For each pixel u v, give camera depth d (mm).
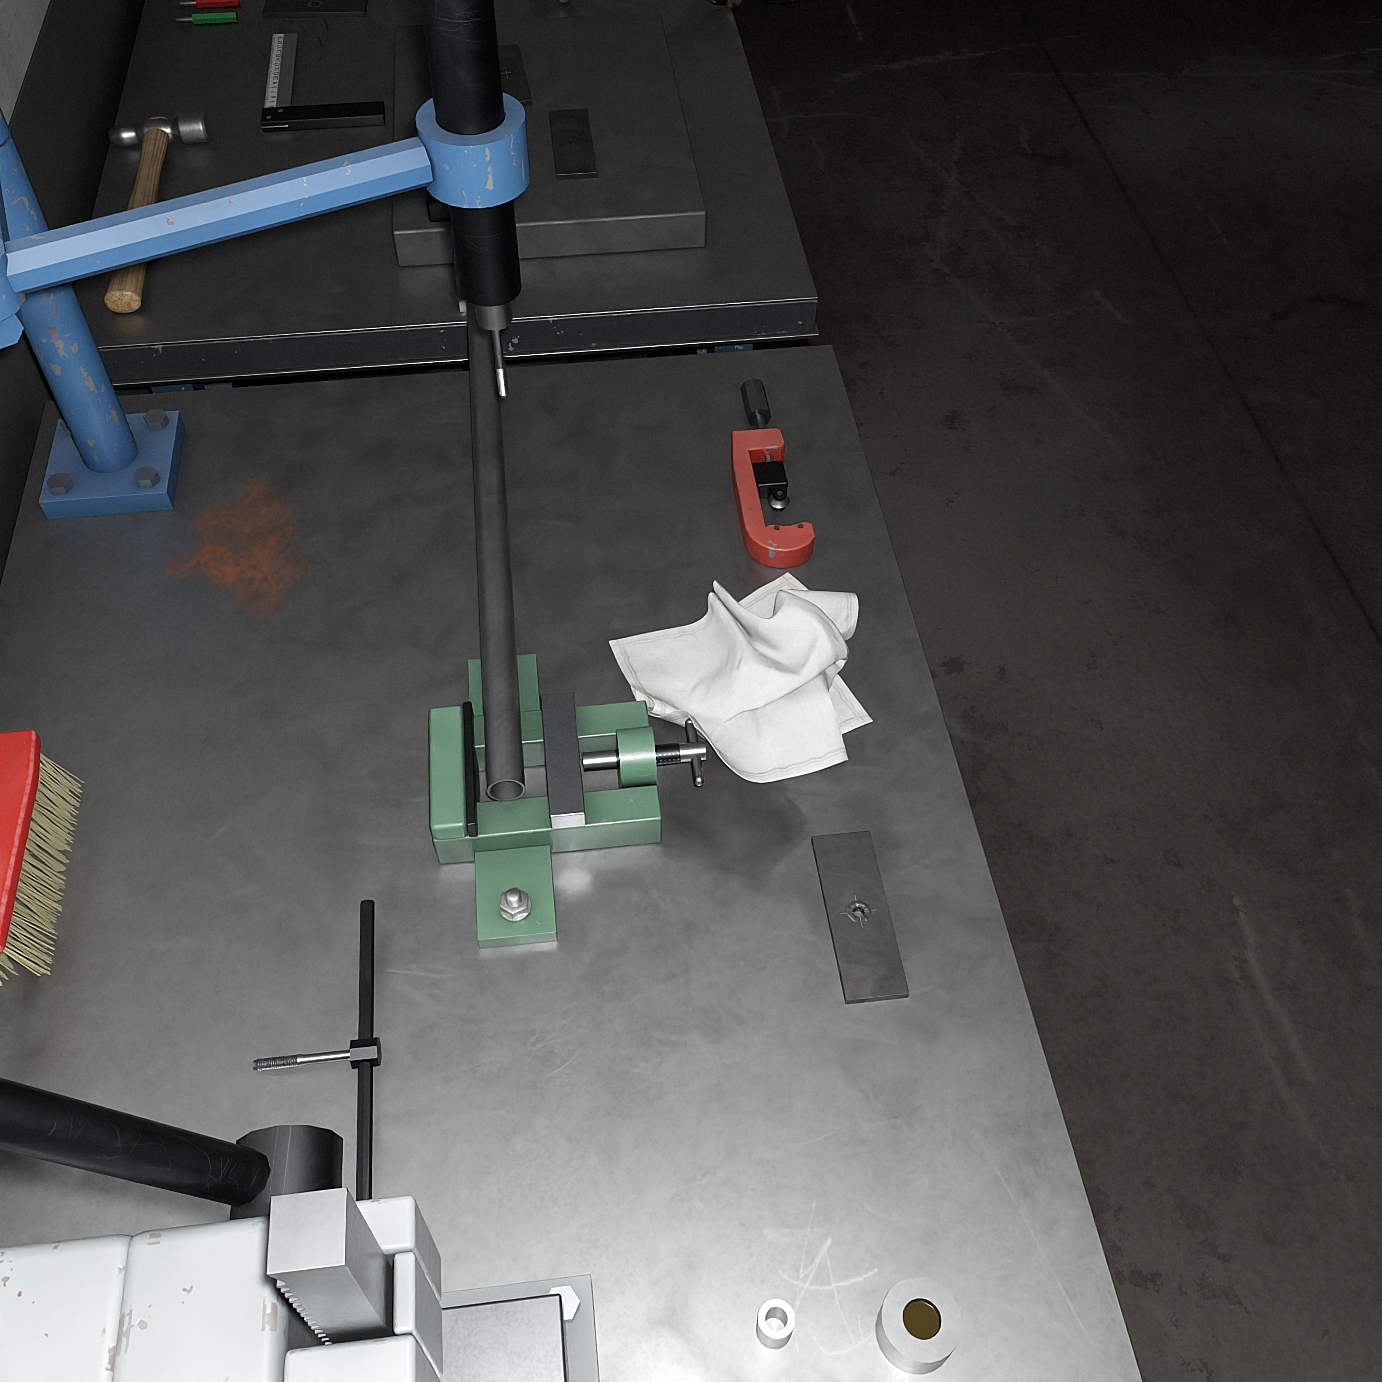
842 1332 738
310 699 1000
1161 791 1987
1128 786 1992
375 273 1318
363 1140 789
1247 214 2891
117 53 1569
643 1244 765
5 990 857
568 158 1361
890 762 969
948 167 2993
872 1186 786
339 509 1120
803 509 1124
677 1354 731
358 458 1158
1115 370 2572
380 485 1138
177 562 1083
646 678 1000
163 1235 508
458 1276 754
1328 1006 1782
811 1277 755
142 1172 499
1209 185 2957
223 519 1112
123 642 1032
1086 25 3390
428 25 747
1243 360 2593
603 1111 812
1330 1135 1677
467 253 855
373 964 856
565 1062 831
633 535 1105
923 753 974
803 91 3186
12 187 923
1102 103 3163
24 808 872
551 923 875
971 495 2362
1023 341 2623
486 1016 848
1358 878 1900
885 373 2562
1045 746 2035
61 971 865
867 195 2924
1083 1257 763
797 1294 750
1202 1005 1781
